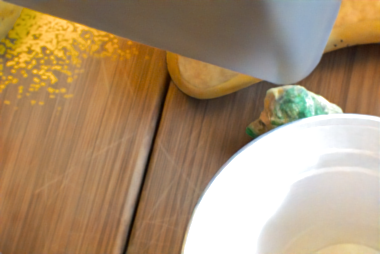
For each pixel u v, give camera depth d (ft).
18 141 1.082
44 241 1.024
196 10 0.297
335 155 0.657
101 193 1.026
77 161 1.050
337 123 0.617
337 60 1.006
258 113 1.009
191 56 0.393
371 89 0.982
